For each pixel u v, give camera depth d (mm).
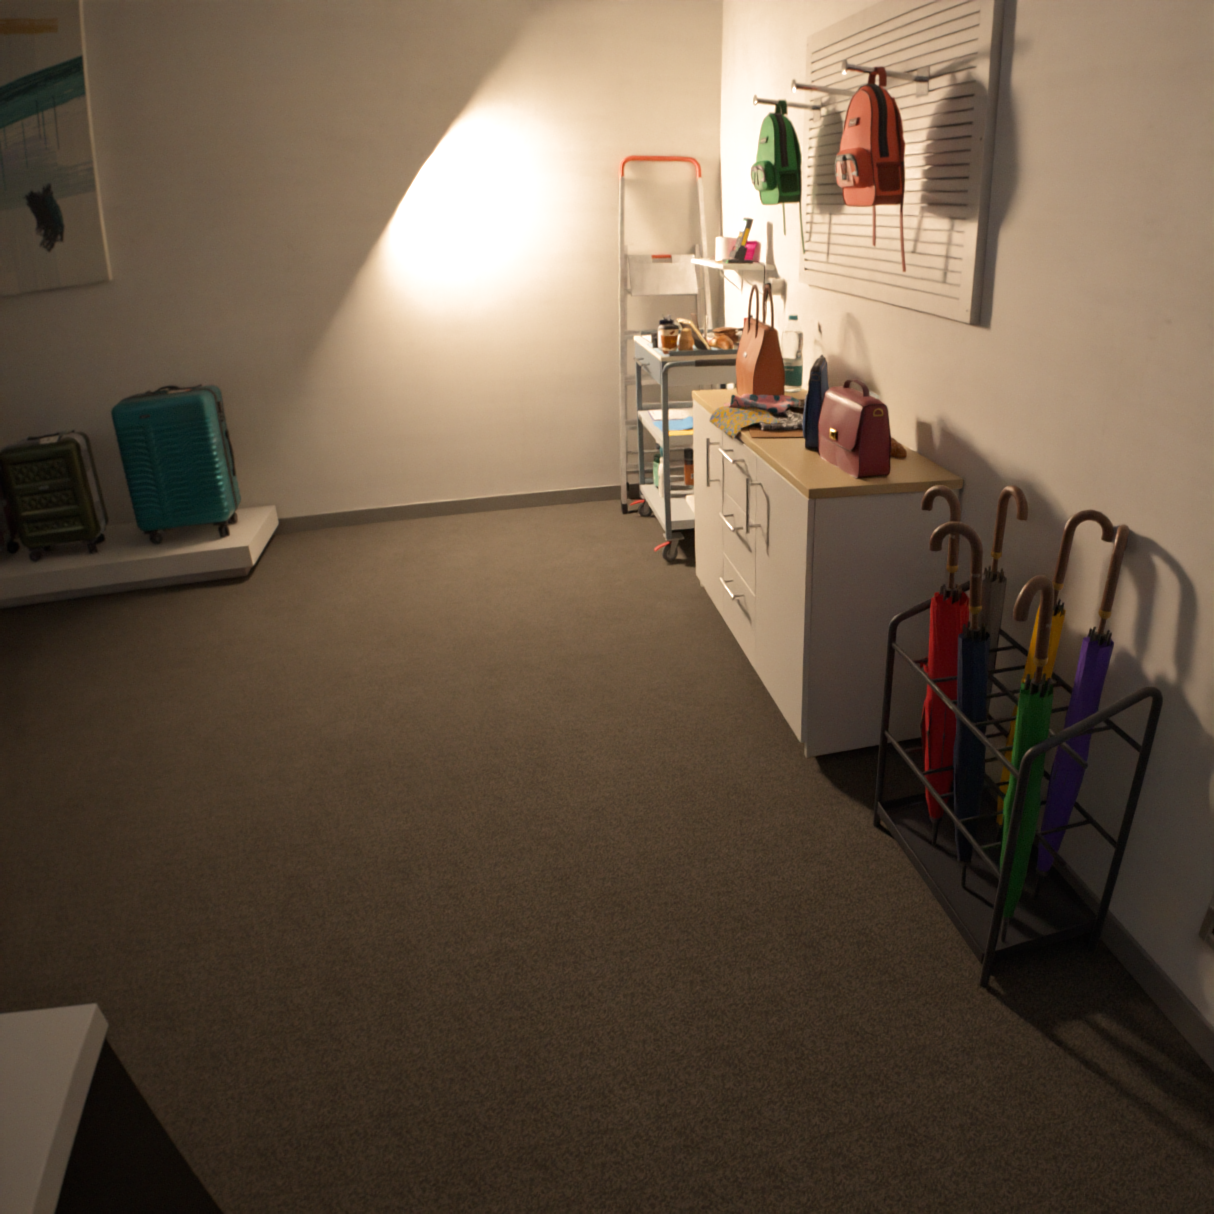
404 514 4277
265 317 3642
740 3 3508
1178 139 1398
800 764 2529
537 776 2410
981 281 2068
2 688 2614
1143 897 1794
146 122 3075
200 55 3045
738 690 2894
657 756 2531
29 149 2883
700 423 3166
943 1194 1374
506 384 4203
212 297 3510
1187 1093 1555
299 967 1714
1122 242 1588
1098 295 1683
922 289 2303
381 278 3770
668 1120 1484
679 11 3697
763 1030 1683
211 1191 1232
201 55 3046
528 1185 1341
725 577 3081
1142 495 1656
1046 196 1782
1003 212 1943
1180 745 1641
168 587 3452
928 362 2397
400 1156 1358
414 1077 1510
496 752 2502
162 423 3261
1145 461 1633
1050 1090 1569
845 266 2790
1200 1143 1454
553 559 3862
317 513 4118
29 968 1580
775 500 2418
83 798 2133
